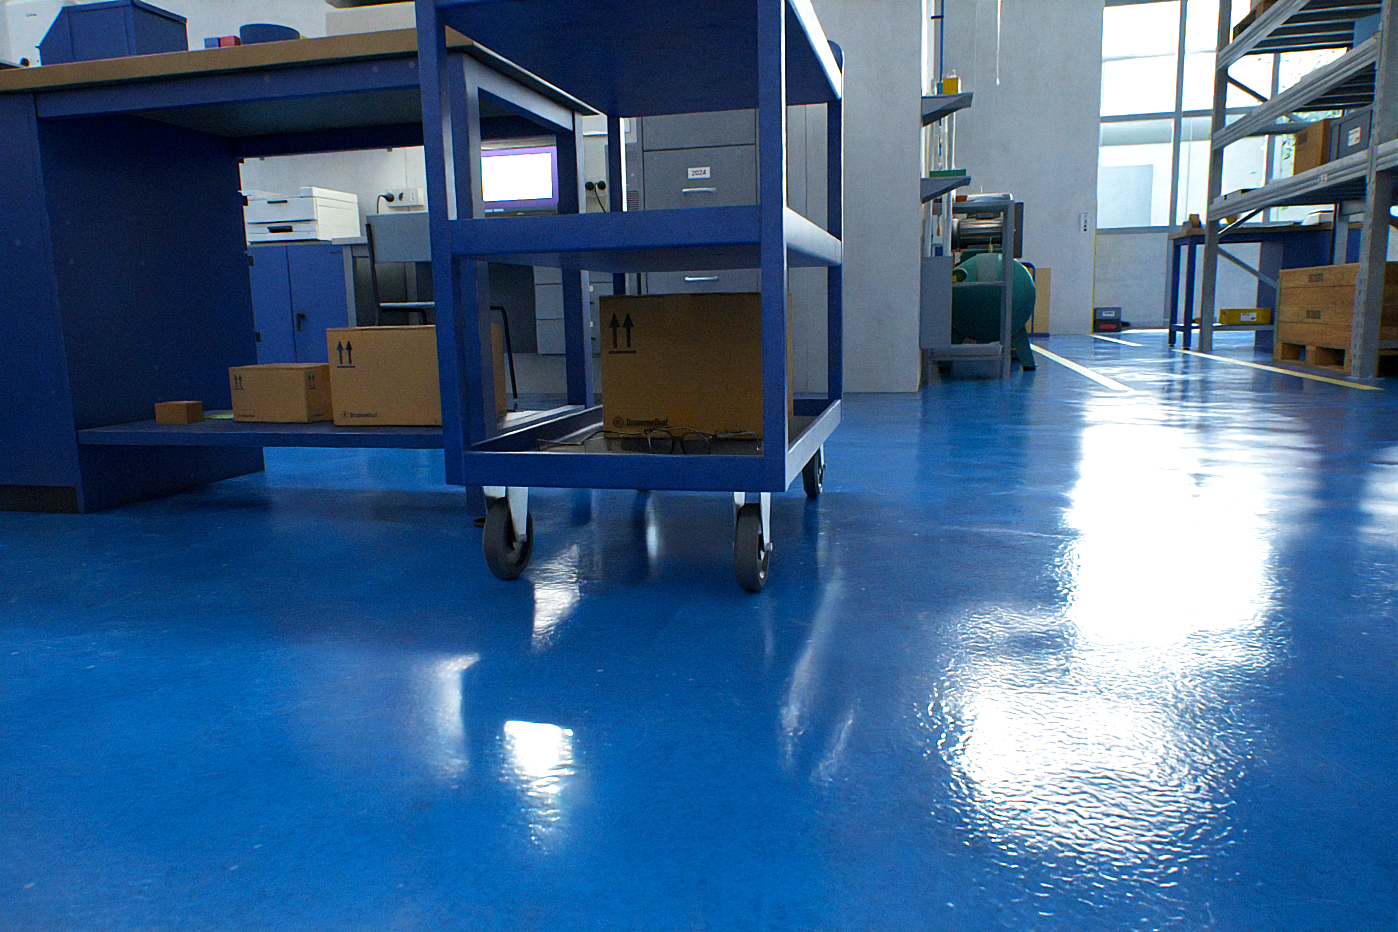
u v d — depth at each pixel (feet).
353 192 16.054
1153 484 6.888
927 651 3.699
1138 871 2.249
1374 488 6.563
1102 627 3.922
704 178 11.556
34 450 6.745
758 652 3.732
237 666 3.715
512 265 15.305
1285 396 12.582
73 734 3.137
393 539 5.757
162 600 4.616
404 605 4.444
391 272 15.578
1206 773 2.703
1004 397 13.325
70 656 3.871
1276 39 21.305
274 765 2.886
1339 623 3.902
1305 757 2.782
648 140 11.646
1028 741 2.925
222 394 8.003
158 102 6.093
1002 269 17.146
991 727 3.027
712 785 2.702
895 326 14.288
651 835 2.453
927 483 7.132
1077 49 34.807
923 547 5.271
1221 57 22.232
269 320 15.081
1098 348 25.744
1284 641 3.715
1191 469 7.448
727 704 3.250
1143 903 2.130
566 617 4.214
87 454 6.737
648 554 5.262
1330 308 16.298
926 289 15.295
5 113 6.362
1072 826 2.448
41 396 6.656
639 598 4.465
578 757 2.891
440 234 4.417
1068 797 2.591
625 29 4.647
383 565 5.164
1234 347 24.637
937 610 4.188
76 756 2.977
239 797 2.698
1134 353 23.050
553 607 4.361
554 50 4.990
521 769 2.823
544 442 5.186
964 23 35.567
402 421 6.402
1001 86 35.602
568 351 7.555
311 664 3.718
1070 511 6.077
